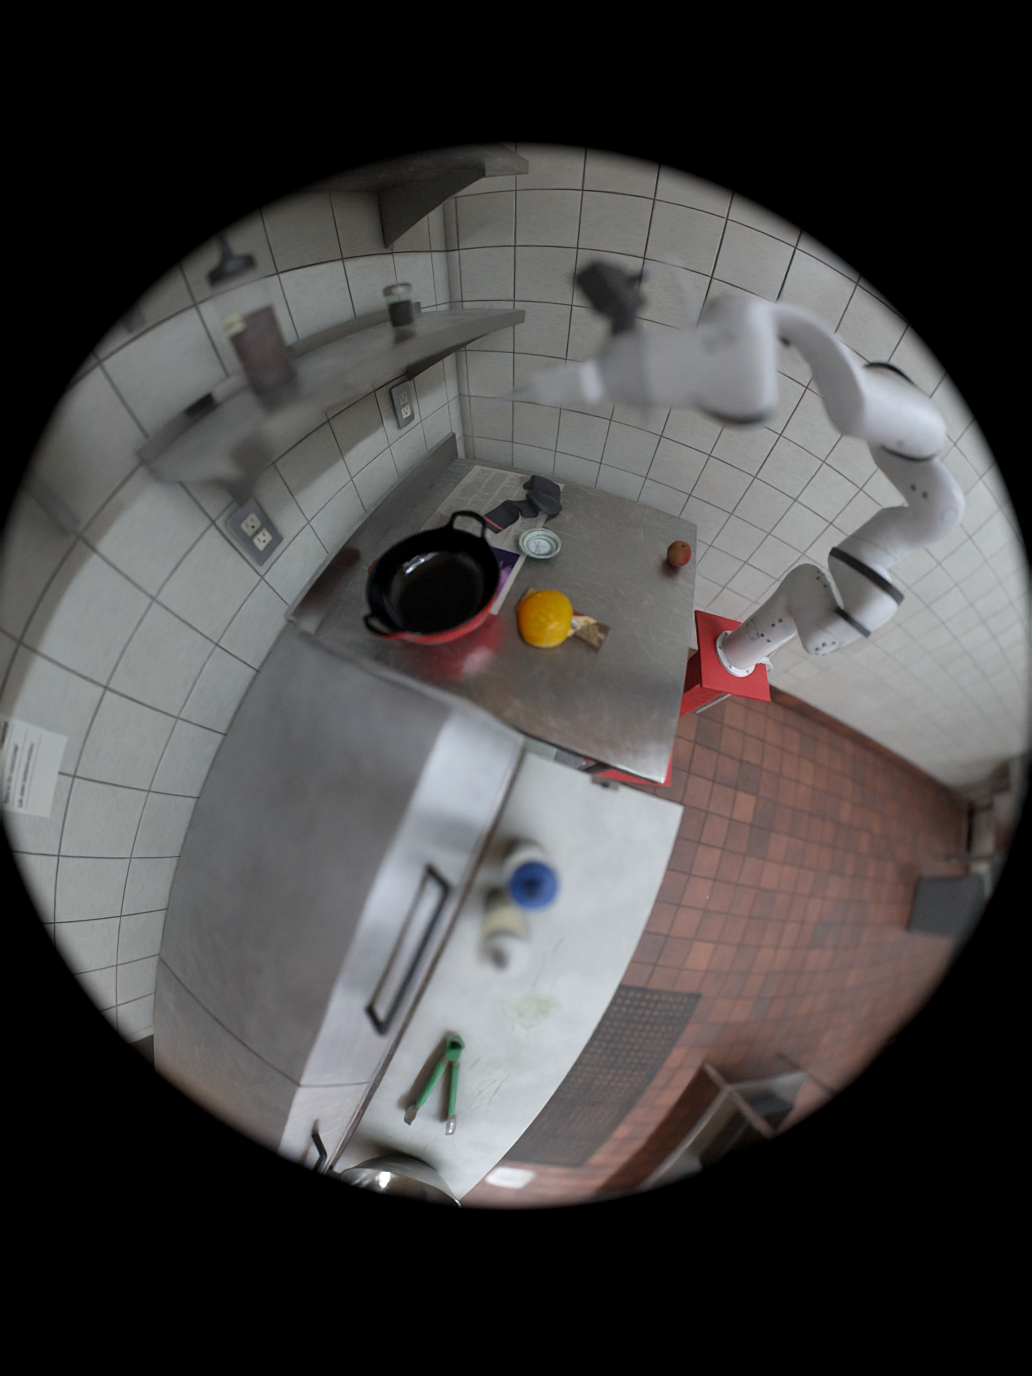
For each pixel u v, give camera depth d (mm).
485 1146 178
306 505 502
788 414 441
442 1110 224
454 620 594
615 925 386
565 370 186
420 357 277
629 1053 789
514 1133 198
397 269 305
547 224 253
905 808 1132
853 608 302
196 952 197
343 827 289
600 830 448
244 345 151
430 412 703
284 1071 142
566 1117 611
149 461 181
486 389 734
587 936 381
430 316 368
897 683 842
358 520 604
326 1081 159
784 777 1321
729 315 122
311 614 565
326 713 338
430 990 340
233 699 488
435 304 456
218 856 260
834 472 478
